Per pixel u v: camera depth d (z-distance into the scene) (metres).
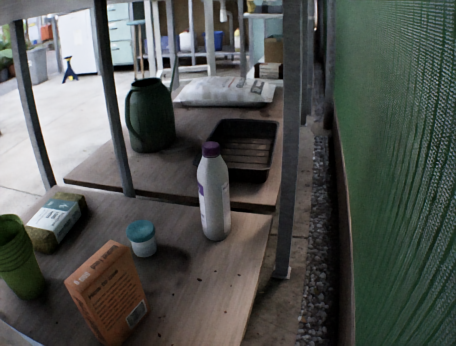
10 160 1.616
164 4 3.629
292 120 0.653
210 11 1.870
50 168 0.941
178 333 0.483
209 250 0.669
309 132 1.755
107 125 1.999
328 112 1.719
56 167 1.511
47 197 0.860
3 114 2.540
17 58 0.748
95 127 1.983
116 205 0.824
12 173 1.470
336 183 1.295
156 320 0.506
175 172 0.970
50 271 0.597
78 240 0.695
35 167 1.521
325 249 0.957
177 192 0.873
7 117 2.429
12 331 0.297
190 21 3.028
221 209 0.658
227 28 3.610
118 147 0.799
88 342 0.450
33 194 1.290
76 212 0.755
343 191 1.018
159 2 3.629
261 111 1.417
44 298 0.528
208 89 1.475
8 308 0.486
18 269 0.473
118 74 3.460
